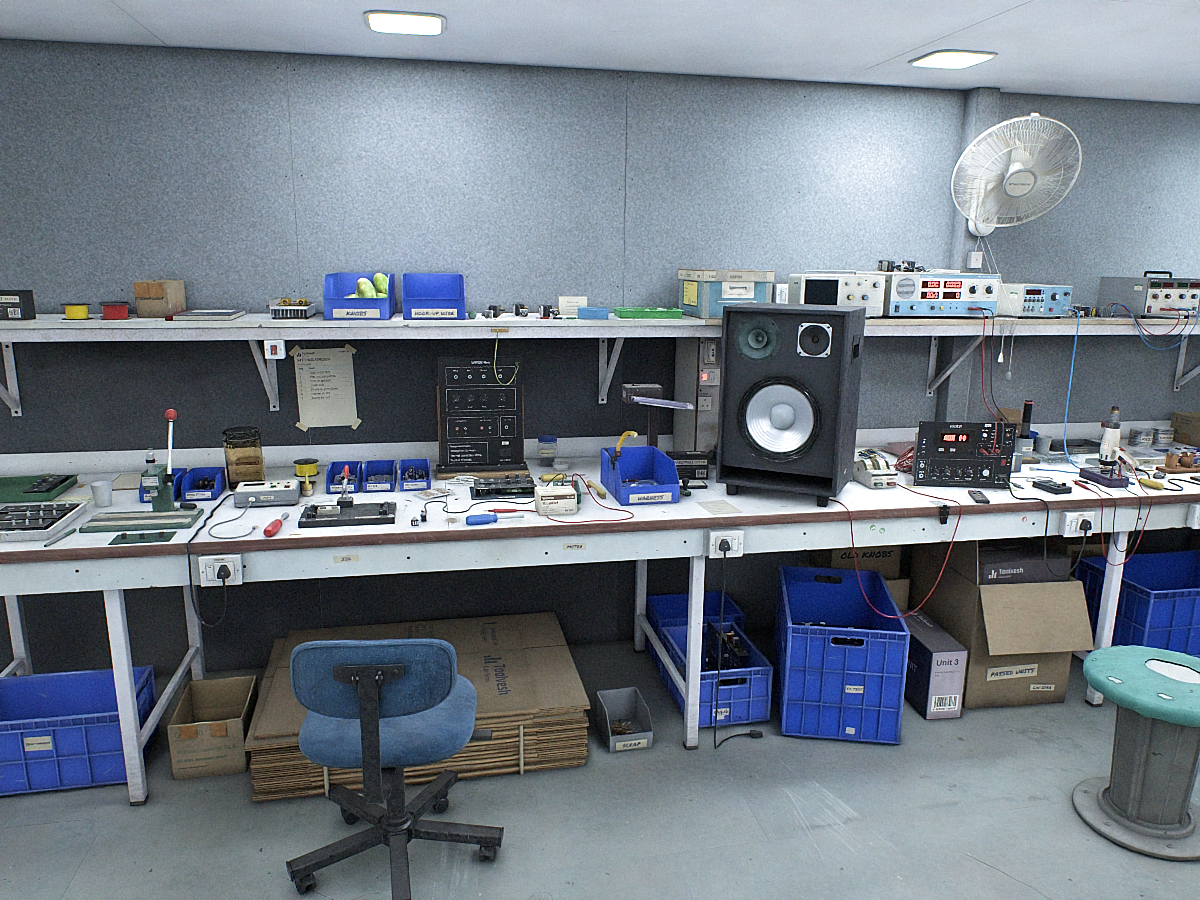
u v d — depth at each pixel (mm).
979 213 3414
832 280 3189
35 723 2597
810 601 3497
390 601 3509
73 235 2994
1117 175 3728
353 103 3077
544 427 3475
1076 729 3082
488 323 2968
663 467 3029
